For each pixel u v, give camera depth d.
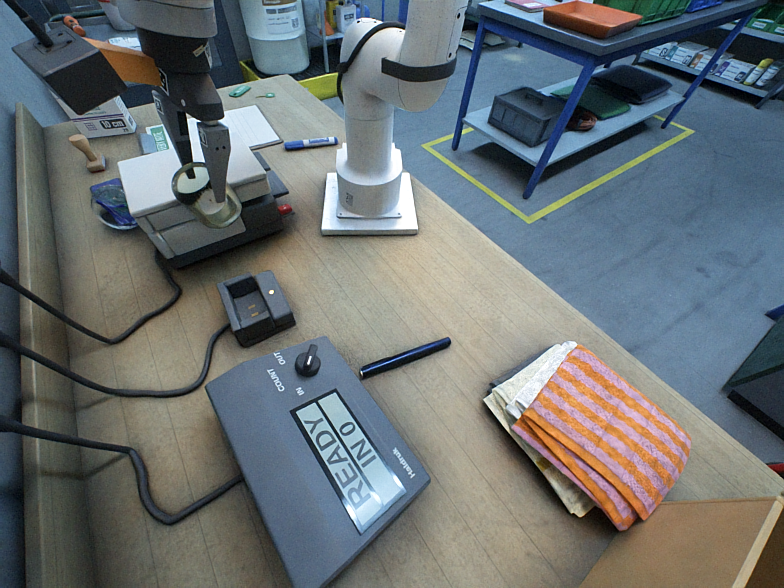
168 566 0.315
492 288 0.531
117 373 0.430
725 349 1.481
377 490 0.303
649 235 1.931
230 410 0.323
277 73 2.709
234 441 0.306
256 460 0.297
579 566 0.322
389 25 0.390
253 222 0.549
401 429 0.396
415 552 0.326
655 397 0.427
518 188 2.184
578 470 0.326
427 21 0.322
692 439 0.396
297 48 2.638
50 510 0.300
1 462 0.316
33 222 0.532
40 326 0.418
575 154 2.459
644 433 0.340
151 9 0.255
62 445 0.352
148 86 2.538
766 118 2.893
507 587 0.311
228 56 2.715
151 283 0.521
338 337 0.470
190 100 0.303
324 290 0.521
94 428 0.389
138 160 0.507
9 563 0.278
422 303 0.510
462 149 2.466
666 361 1.438
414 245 0.586
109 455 0.372
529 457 0.380
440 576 0.315
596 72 2.802
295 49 2.630
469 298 0.517
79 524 0.322
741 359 1.452
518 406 0.372
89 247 0.566
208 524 0.336
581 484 0.324
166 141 0.767
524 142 2.067
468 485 0.362
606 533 0.338
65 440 0.295
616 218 2.019
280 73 2.710
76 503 0.331
